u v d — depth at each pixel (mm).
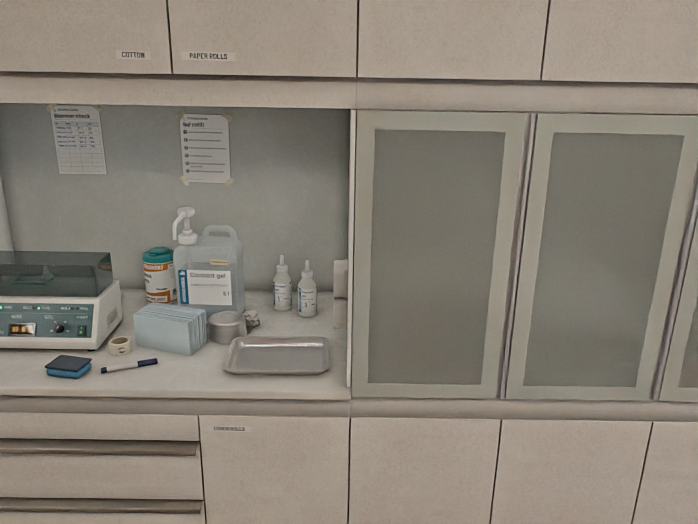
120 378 1499
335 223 1986
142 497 1582
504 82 1275
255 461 1546
